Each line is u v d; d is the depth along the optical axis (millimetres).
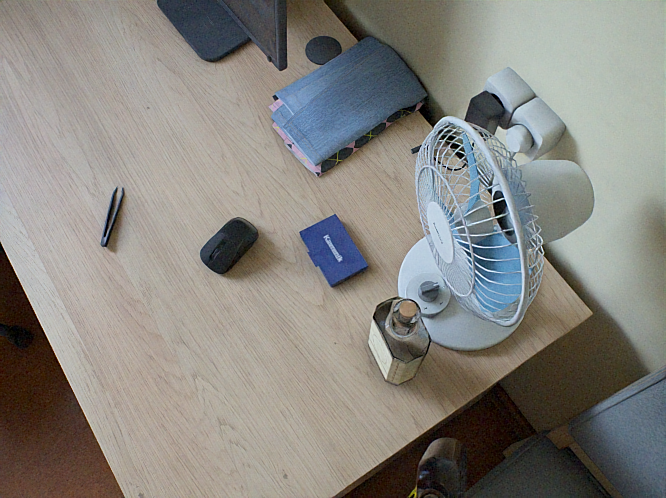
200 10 1271
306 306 1029
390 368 895
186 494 914
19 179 1127
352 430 949
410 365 867
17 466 1644
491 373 983
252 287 1043
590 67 795
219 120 1177
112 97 1199
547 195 753
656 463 933
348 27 1344
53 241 1078
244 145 1155
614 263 965
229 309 1027
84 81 1215
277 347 1001
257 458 933
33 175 1130
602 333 1100
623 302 998
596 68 788
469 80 1048
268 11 1004
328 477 922
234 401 967
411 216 1095
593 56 781
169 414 960
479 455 1651
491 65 974
